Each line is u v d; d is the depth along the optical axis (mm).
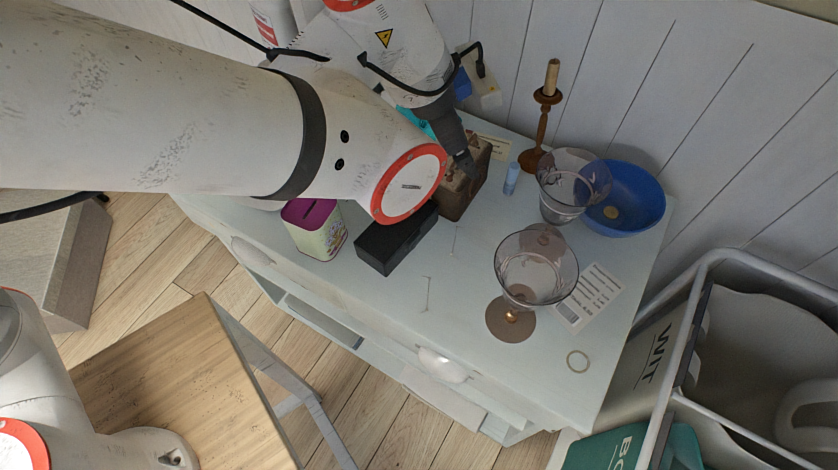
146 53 184
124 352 574
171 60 193
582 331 592
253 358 790
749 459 636
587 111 711
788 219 669
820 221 643
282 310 1399
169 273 1470
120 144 177
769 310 750
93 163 175
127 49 177
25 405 361
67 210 1354
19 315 386
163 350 575
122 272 1475
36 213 228
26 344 389
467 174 580
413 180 350
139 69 179
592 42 618
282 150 243
